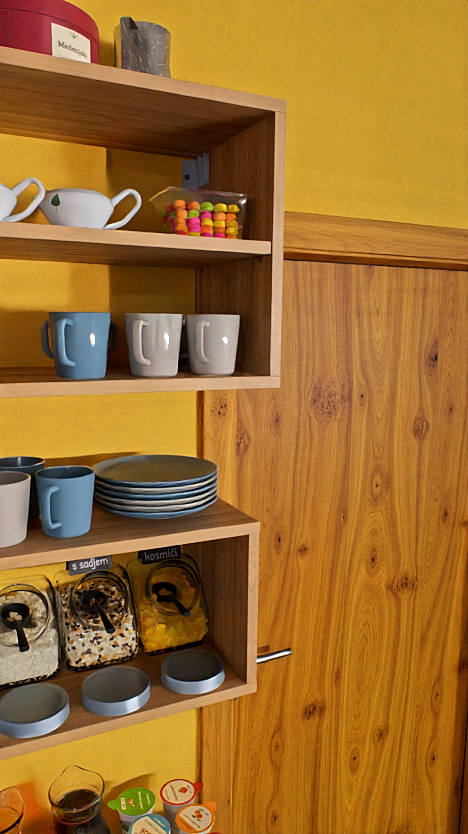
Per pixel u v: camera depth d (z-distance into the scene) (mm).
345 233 1301
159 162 1130
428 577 1721
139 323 863
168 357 910
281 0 1185
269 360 948
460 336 1645
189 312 1196
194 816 1172
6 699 944
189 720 1327
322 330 1460
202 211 935
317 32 1226
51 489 866
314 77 1237
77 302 1104
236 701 1506
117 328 1141
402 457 1619
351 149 1296
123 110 895
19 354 1075
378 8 1276
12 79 785
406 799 1811
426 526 1690
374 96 1302
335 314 1469
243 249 903
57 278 1084
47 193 880
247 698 1519
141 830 1125
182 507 974
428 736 1812
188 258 995
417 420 1623
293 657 1561
